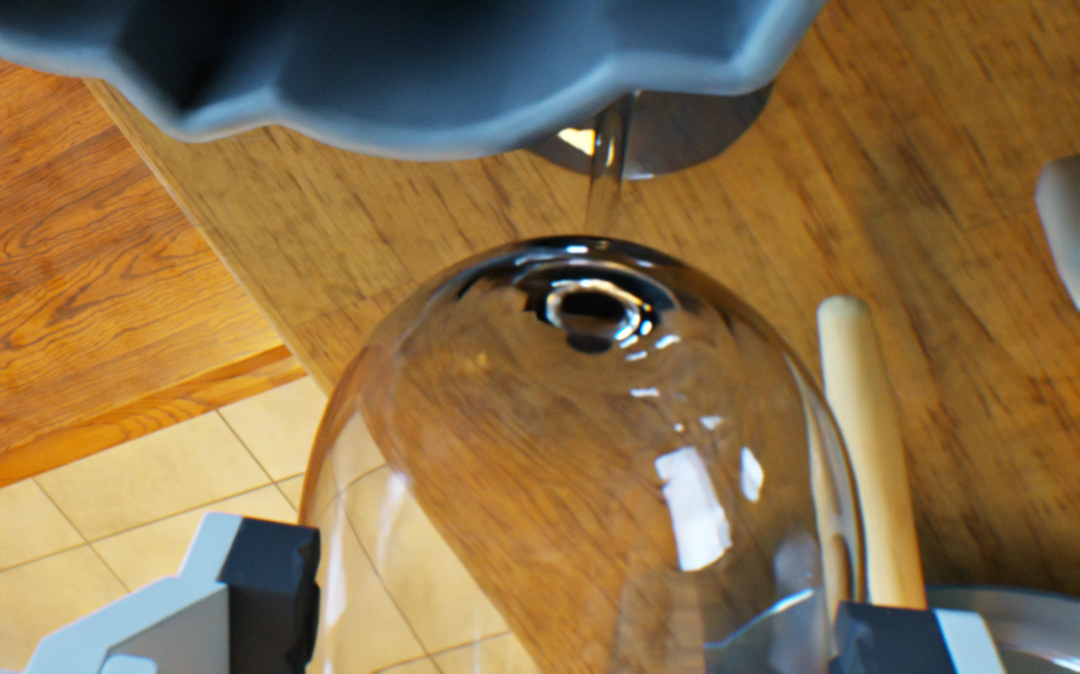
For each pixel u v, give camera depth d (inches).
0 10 11.37
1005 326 13.84
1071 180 11.17
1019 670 15.59
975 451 14.63
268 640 6.79
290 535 7.12
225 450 68.65
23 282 67.48
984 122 12.93
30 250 66.33
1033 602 14.59
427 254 15.62
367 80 10.93
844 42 12.99
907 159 13.34
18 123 62.84
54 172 63.55
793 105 13.44
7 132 63.29
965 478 14.82
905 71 12.94
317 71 10.93
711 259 14.52
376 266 15.92
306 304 16.50
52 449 72.34
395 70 11.01
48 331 68.54
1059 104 12.64
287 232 16.08
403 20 11.48
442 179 15.08
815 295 14.35
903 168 13.40
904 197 13.53
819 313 13.75
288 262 16.29
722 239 14.37
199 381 66.90
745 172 13.93
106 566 75.73
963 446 14.65
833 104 13.31
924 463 14.89
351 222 15.73
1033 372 13.99
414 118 10.54
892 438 13.82
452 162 14.94
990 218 13.36
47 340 68.86
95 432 70.71
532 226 15.01
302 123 10.66
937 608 15.06
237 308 64.02
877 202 13.65
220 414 67.59
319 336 16.68
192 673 6.69
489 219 15.14
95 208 63.82
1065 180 11.21
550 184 14.70
